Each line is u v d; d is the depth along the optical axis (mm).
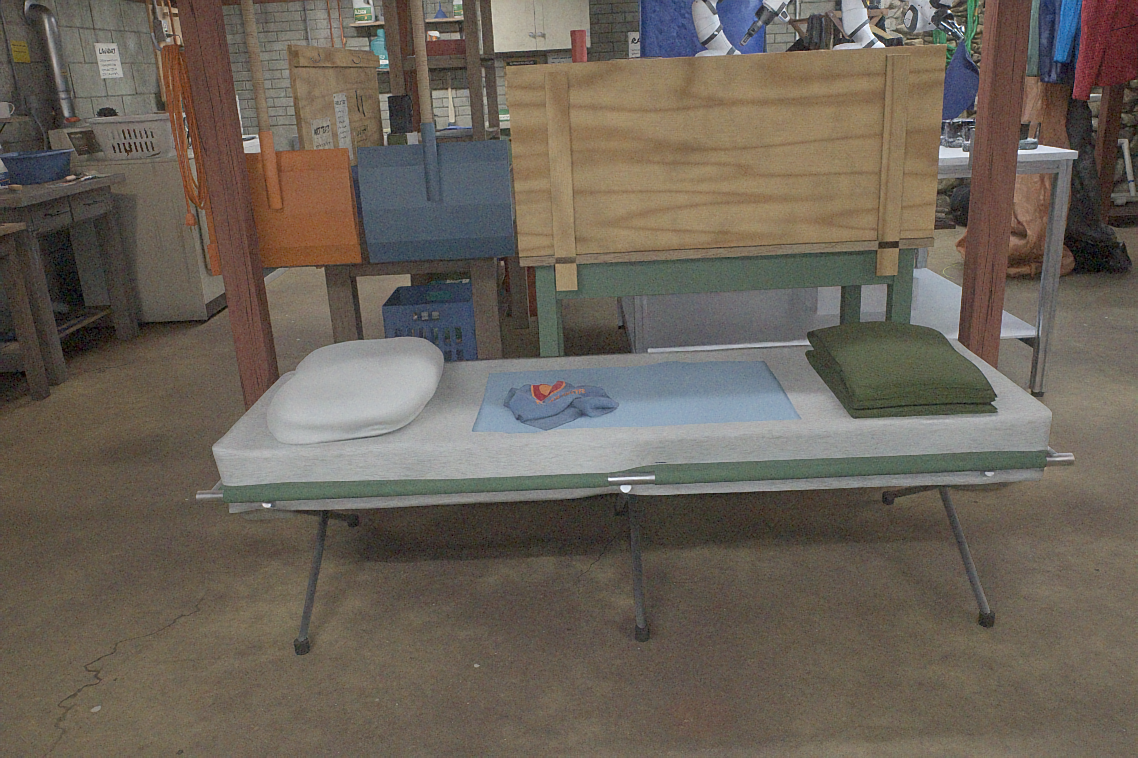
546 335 2691
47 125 5175
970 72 3644
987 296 2644
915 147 2495
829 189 2531
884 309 3829
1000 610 2159
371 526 2727
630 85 2448
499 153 2702
